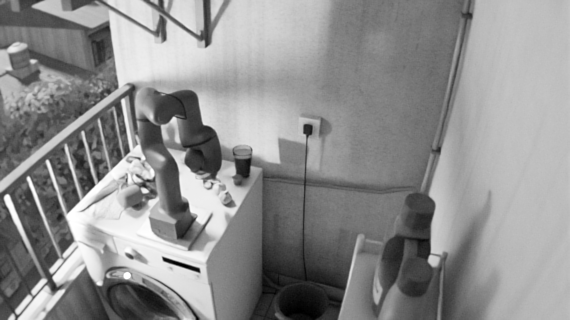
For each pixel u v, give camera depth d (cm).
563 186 38.4
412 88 149.3
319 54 153.5
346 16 142.6
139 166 169.3
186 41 167.3
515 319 42.6
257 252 199.1
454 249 88.1
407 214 71.5
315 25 147.9
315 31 149.2
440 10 131.0
